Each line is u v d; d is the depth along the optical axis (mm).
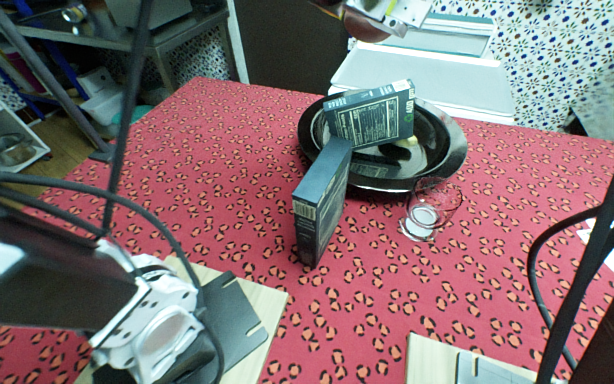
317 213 329
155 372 268
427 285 437
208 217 529
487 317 404
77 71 1813
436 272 452
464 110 836
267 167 627
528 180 598
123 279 192
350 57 1092
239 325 373
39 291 142
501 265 460
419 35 1093
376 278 445
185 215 532
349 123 578
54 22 1226
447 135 618
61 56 1565
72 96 1868
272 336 374
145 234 503
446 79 973
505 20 1086
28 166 1805
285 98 840
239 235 501
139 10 160
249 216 531
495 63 1037
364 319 402
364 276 447
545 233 237
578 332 390
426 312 408
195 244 488
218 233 504
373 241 492
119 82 2072
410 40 1117
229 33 1480
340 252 477
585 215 197
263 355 358
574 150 668
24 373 356
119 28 1170
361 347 377
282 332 390
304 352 373
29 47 465
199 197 564
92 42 1132
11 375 355
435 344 366
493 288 433
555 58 1123
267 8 1441
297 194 320
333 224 472
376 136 612
